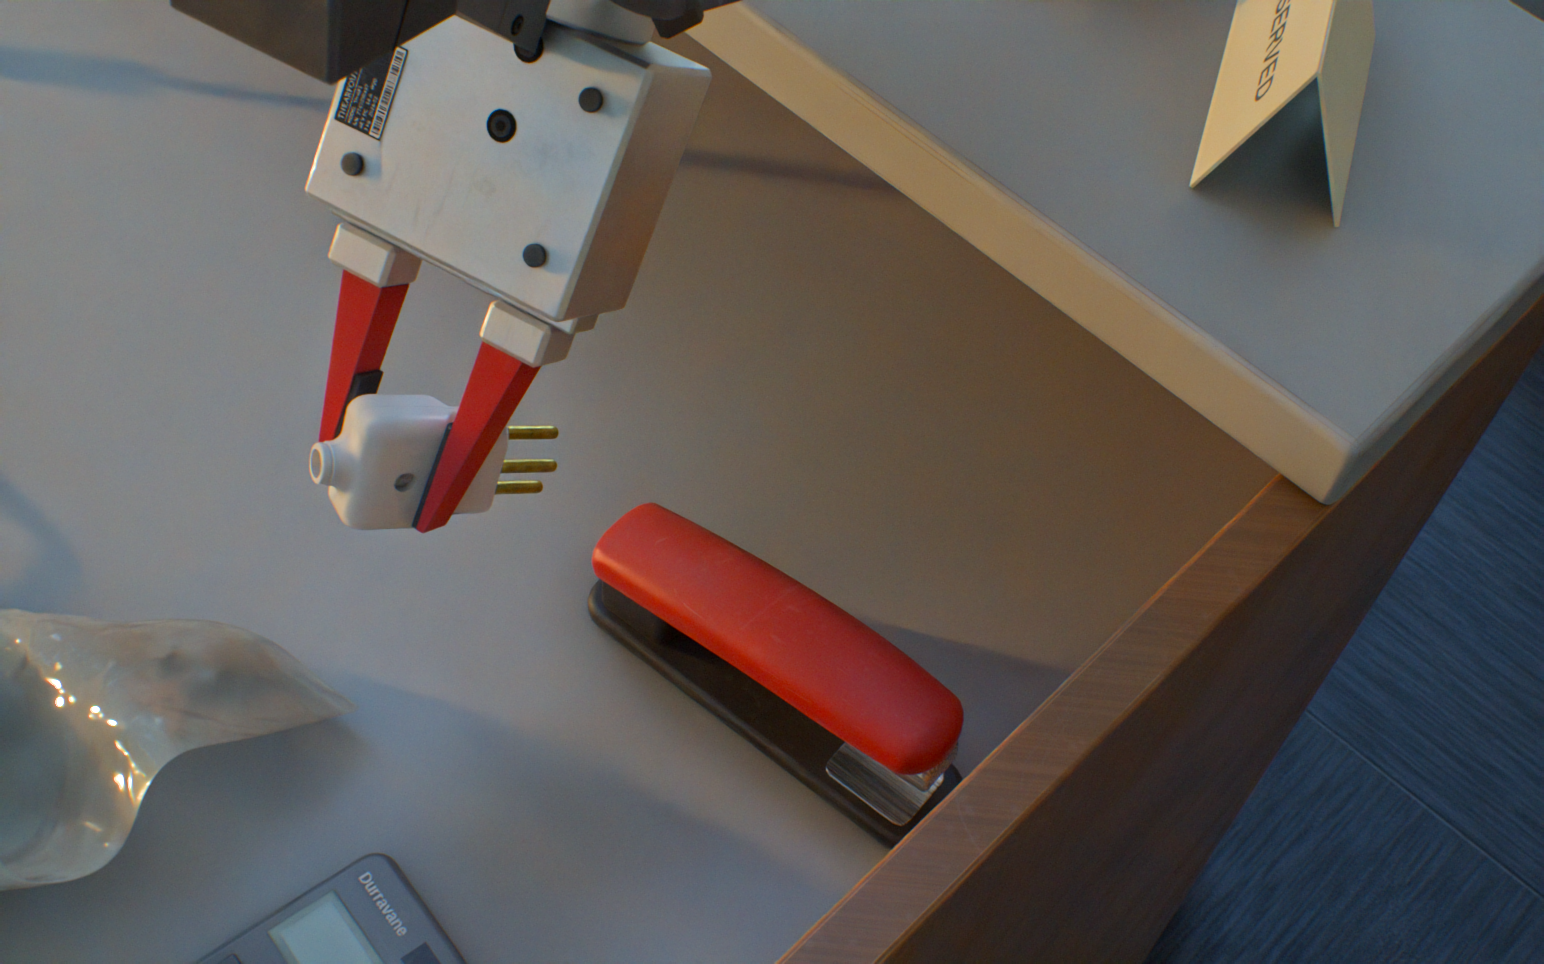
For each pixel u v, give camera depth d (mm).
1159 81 597
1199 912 1562
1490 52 617
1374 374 535
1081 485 715
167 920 592
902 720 586
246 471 689
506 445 523
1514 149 592
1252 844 1601
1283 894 1578
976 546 695
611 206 466
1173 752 627
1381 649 1722
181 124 783
